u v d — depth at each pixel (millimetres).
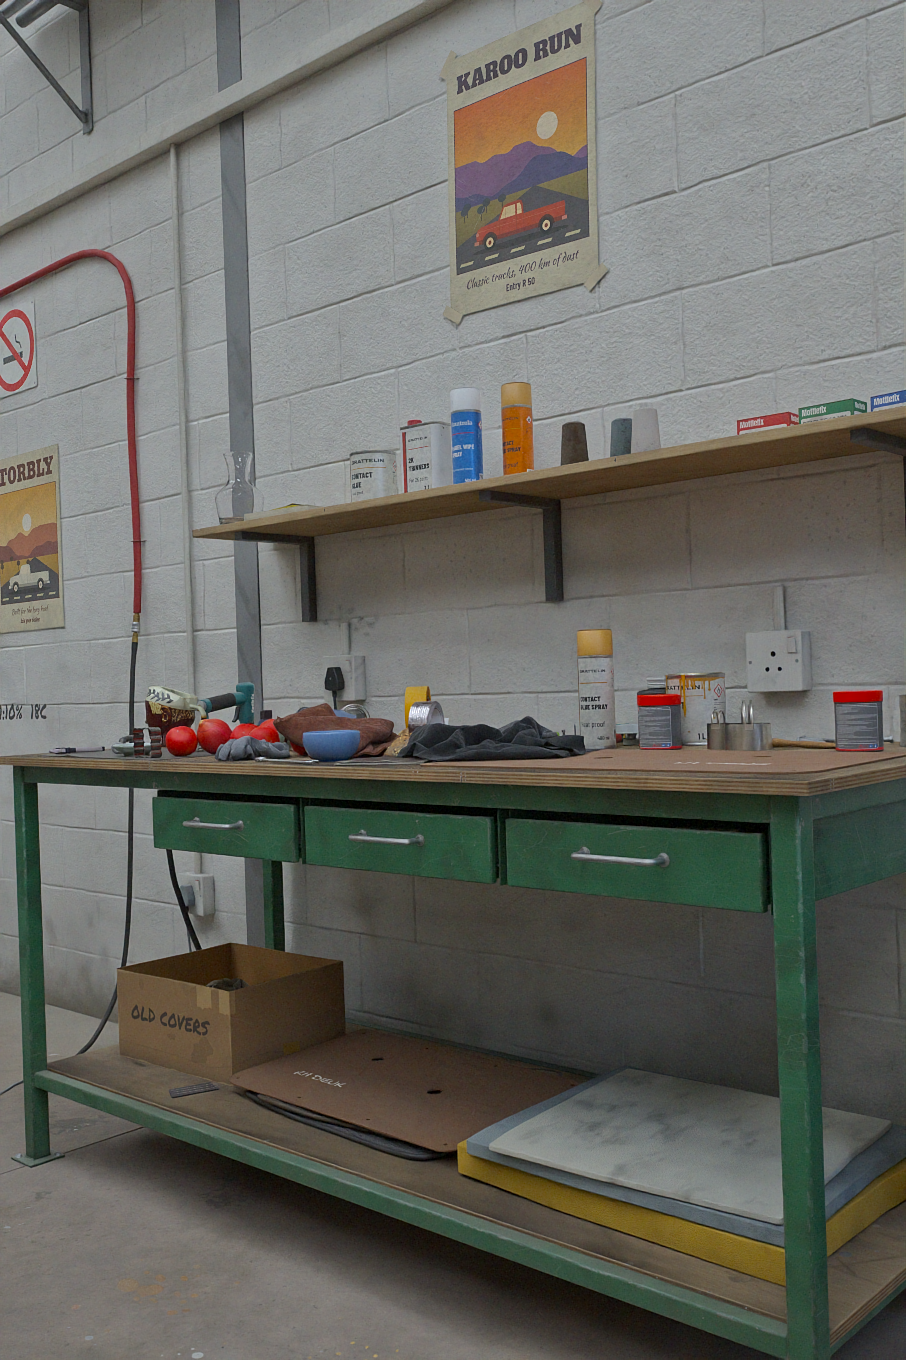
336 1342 2009
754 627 2469
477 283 2917
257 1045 2734
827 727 2373
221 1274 2256
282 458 3397
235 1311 2120
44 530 4207
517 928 2889
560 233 2756
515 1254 1899
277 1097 2497
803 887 1574
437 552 3028
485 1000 2959
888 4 2263
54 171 4121
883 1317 2029
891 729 2291
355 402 3202
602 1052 2738
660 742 2218
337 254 3234
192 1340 2030
